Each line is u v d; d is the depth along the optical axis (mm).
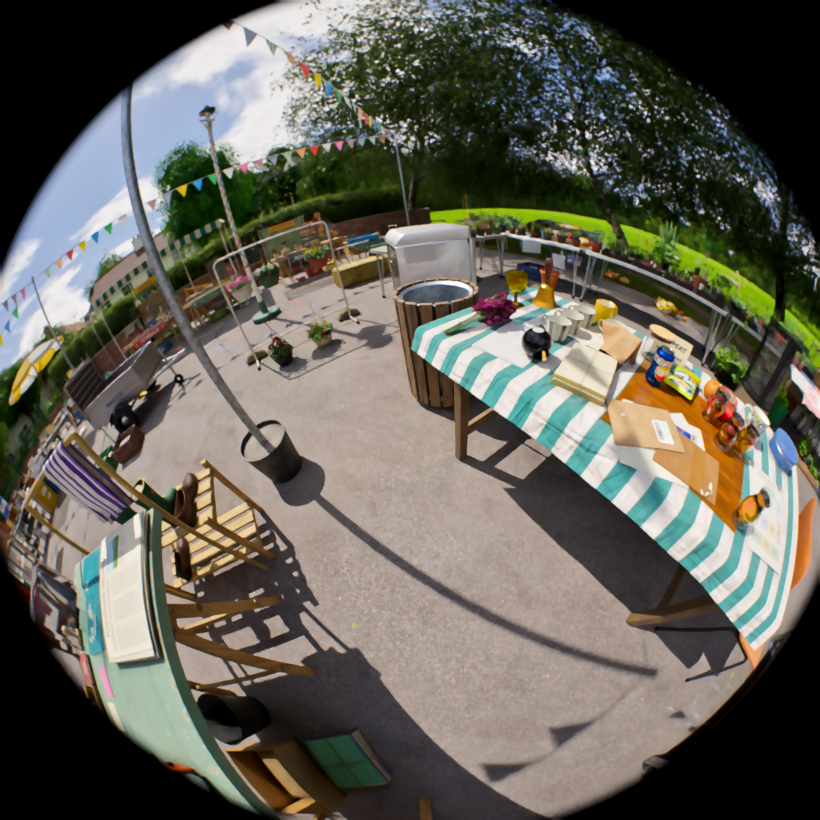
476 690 554
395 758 320
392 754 338
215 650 338
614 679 413
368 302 3222
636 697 287
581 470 487
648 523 358
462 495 1197
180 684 138
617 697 336
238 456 1545
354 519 1168
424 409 1649
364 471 1366
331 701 534
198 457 1580
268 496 1298
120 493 395
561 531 977
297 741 336
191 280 5341
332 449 1503
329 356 2306
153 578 294
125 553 299
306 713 471
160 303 4350
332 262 5464
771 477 215
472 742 364
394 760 311
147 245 444
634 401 519
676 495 329
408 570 968
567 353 693
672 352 464
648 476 378
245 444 1265
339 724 448
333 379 2024
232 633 717
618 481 421
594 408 528
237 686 504
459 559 977
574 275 2577
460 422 1115
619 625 591
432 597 872
